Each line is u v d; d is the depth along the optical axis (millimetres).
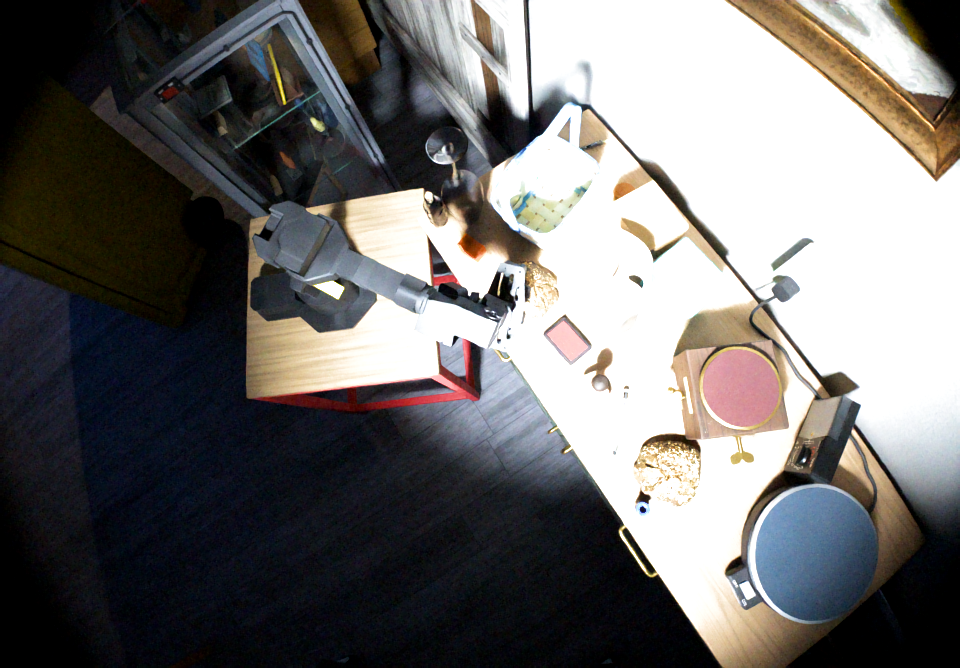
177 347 1927
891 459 751
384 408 1634
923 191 447
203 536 1729
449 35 1381
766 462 787
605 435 830
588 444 829
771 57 531
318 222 674
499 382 1737
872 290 602
